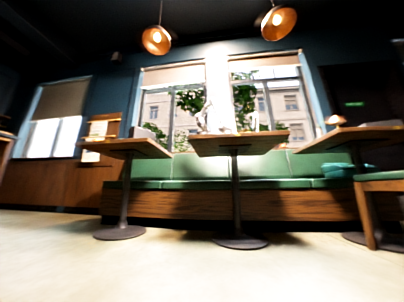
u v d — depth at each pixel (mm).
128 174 1311
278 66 2202
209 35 2461
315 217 1165
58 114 2649
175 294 495
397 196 1109
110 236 1041
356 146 1068
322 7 2069
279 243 957
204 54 2402
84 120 2416
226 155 1488
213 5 2088
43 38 2234
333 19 2174
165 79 2471
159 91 2533
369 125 974
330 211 1159
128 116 2290
